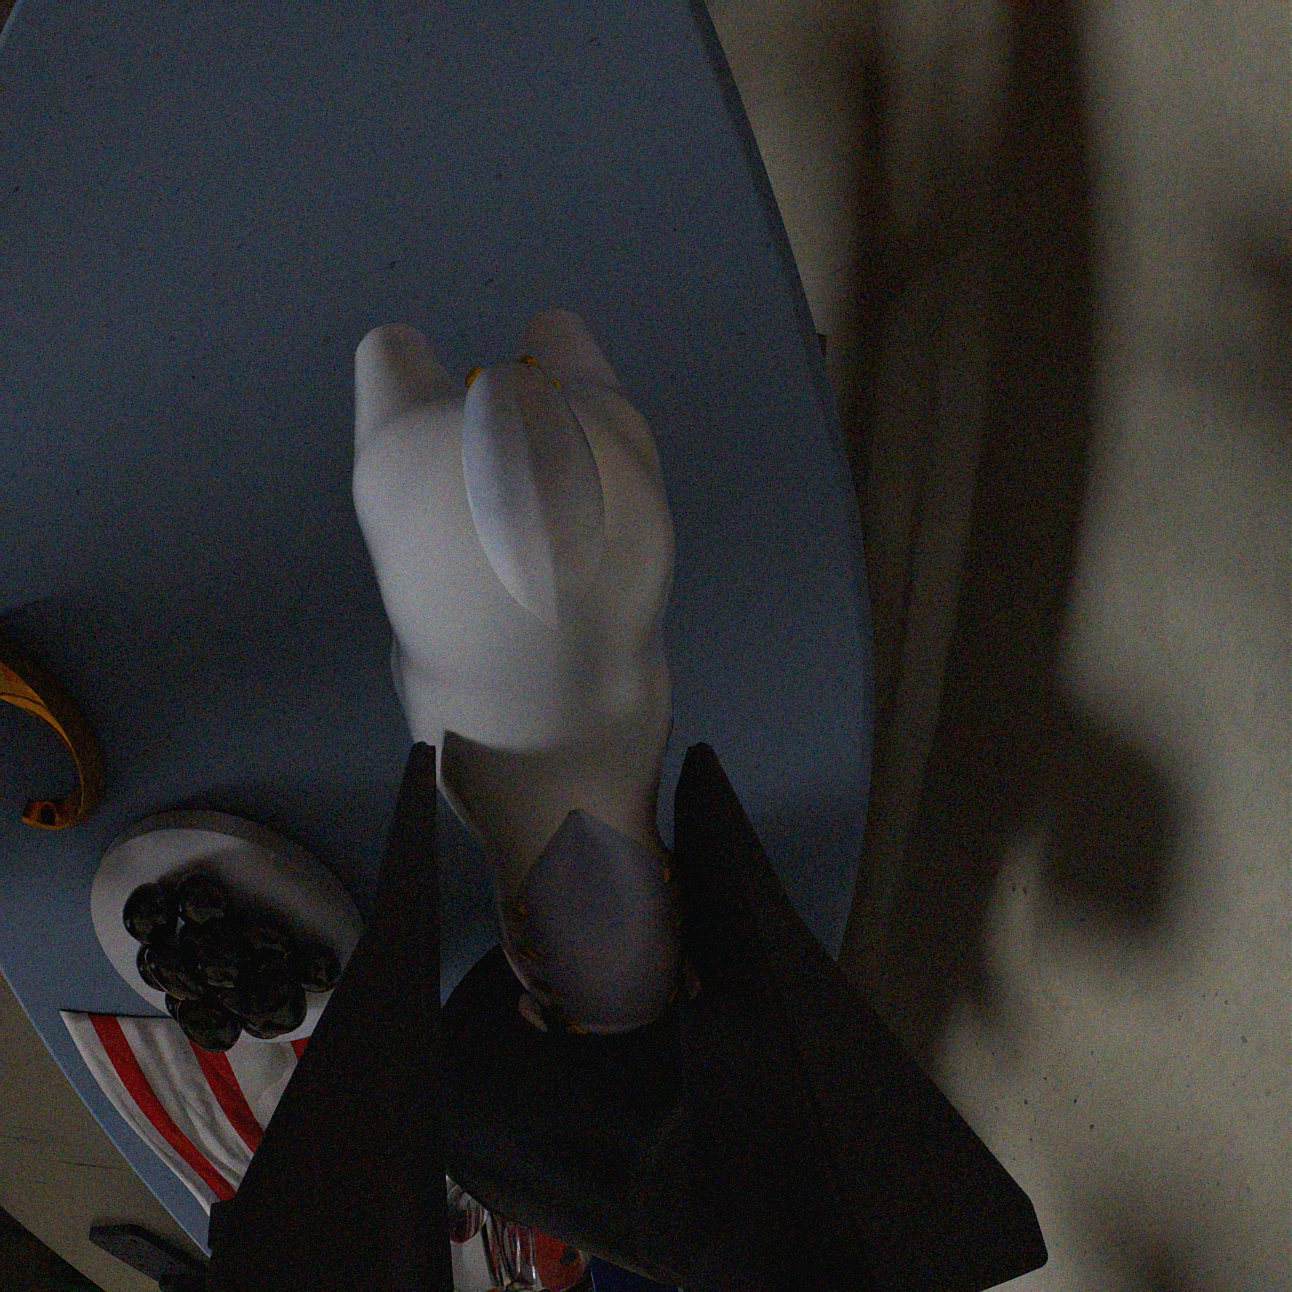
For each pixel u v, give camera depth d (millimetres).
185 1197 332
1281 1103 181
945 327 385
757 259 200
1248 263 191
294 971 240
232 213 169
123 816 232
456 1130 218
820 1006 87
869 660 260
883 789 497
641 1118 184
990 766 379
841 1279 69
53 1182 386
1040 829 338
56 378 174
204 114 155
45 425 179
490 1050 220
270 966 247
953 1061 405
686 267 198
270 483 201
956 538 400
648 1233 183
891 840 487
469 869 264
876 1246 66
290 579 213
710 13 683
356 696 231
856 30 411
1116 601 284
